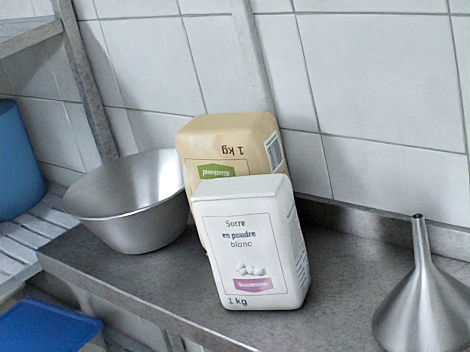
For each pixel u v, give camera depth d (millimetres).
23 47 1070
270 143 843
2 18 1333
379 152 820
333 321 749
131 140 1193
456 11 662
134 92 1121
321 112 856
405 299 678
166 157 1072
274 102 907
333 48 796
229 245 757
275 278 763
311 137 889
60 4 1098
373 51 758
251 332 766
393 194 834
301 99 870
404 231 831
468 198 756
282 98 893
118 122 1197
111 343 1570
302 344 727
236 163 834
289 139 919
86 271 974
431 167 774
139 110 1138
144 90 1098
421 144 770
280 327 762
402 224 828
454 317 660
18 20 1231
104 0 1064
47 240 1232
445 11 671
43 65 1296
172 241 990
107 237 957
